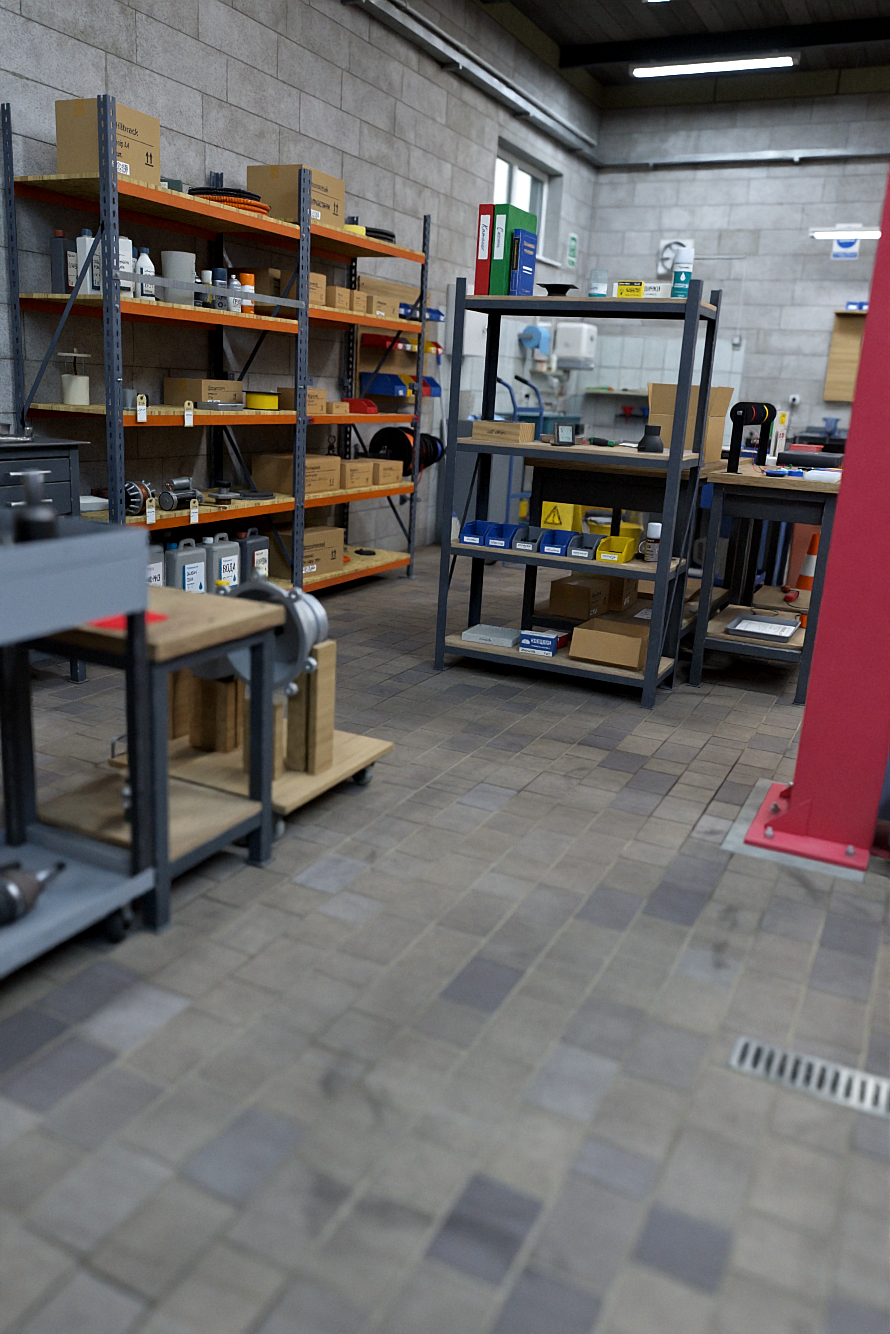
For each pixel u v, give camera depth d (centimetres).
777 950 218.6
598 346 951.6
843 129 827.5
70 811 228.6
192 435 493.6
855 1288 135.8
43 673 383.4
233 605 228.7
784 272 868.8
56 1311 126.1
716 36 755.6
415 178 640.4
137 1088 165.8
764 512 392.2
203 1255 135.2
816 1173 155.8
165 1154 152.2
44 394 410.3
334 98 551.1
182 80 449.3
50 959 200.2
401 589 575.2
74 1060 171.7
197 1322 125.7
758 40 744.0
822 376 872.6
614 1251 139.6
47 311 401.4
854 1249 142.1
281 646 260.8
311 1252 136.9
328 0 532.3
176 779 254.5
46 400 411.6
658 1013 193.9
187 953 205.0
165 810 207.4
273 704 254.9
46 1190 144.4
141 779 195.8
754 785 312.2
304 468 490.7
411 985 198.3
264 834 242.0
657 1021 191.7
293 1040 180.2
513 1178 151.4
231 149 484.9
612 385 953.4
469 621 442.2
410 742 332.1
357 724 346.8
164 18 434.1
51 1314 125.6
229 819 229.0
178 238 463.2
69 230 407.8
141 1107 161.6
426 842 260.5
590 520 702.2
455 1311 129.1
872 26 711.3
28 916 189.8
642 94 889.0
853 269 845.3
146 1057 173.5
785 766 329.6
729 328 897.4
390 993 195.3
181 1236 138.0
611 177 915.0
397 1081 171.1
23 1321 124.6
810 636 390.4
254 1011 187.5
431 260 676.2
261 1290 130.5
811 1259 140.0
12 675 207.6
